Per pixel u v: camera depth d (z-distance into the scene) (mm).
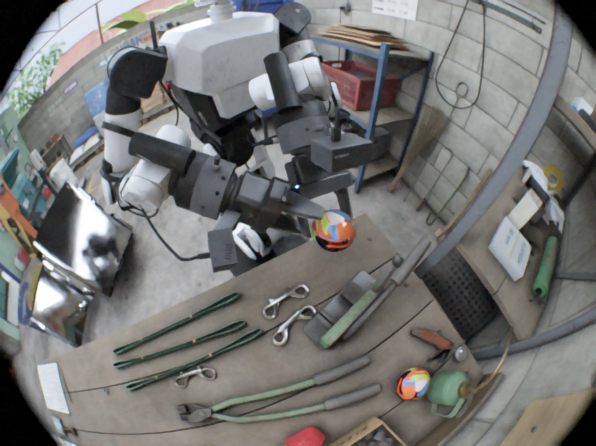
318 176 331
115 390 268
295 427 297
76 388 206
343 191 369
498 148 906
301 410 309
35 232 726
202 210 275
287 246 1309
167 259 1415
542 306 302
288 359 387
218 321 426
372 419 292
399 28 1006
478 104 887
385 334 414
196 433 260
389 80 1243
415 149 1457
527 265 378
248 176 284
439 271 806
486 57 639
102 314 1082
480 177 1128
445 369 349
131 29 1679
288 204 295
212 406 301
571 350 102
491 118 854
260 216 297
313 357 390
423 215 1662
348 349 399
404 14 877
